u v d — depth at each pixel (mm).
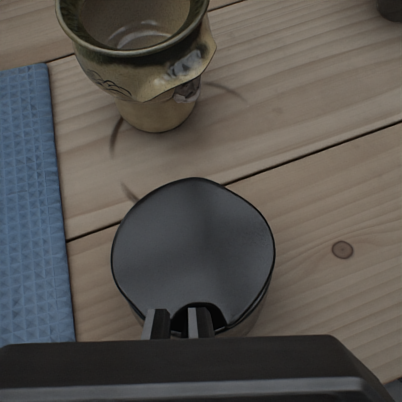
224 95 368
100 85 287
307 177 336
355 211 324
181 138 354
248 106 363
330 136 349
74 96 373
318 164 340
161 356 120
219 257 227
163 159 347
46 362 117
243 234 231
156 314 183
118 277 225
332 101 361
